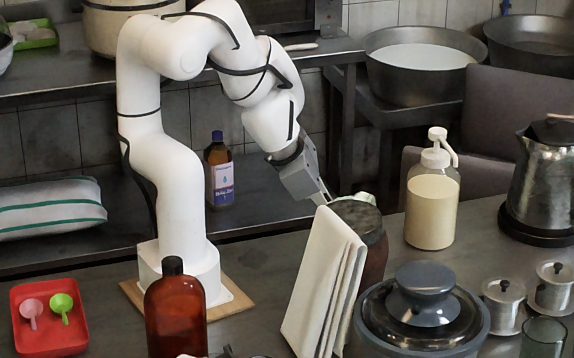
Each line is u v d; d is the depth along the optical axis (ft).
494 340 5.237
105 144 11.273
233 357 4.718
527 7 12.374
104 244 10.010
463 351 4.474
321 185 5.890
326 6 9.915
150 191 9.701
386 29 11.575
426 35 11.678
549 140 5.873
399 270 4.652
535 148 5.928
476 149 10.259
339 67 11.804
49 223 9.955
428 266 4.655
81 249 9.920
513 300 5.168
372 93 11.207
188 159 5.087
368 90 11.284
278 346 5.193
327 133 12.223
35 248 9.924
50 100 8.829
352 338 5.258
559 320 5.393
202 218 5.290
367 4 11.591
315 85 11.855
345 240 4.746
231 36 4.899
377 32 11.489
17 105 8.742
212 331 5.305
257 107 5.377
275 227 10.464
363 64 11.897
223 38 4.925
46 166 11.145
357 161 12.567
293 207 10.717
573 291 5.645
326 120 12.132
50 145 11.045
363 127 12.362
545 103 9.607
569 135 5.916
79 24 10.353
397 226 6.303
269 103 5.380
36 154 11.036
